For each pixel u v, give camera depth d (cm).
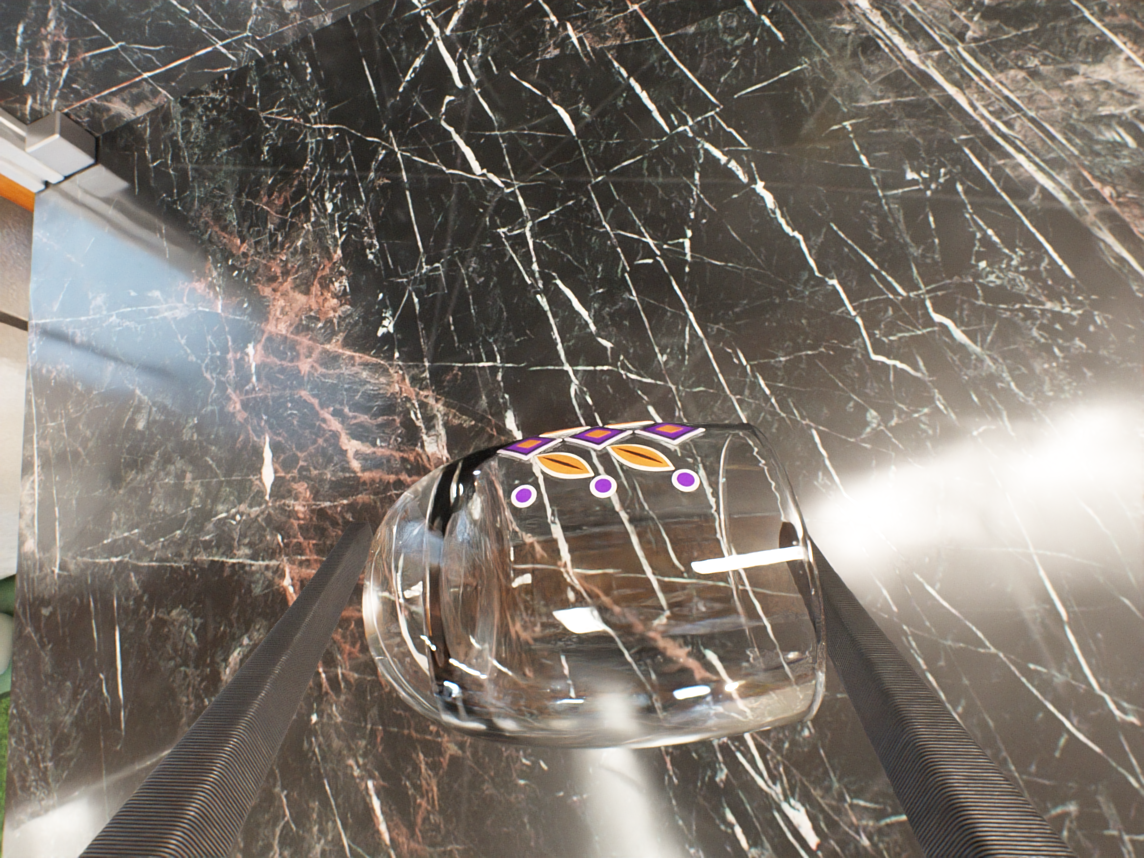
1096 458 19.9
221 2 33.8
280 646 7.7
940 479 20.9
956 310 22.4
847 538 21.1
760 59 28.0
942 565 20.1
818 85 26.8
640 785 20.4
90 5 32.0
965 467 20.8
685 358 24.6
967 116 24.6
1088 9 24.6
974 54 25.3
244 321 31.3
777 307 24.2
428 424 26.7
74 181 38.5
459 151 31.0
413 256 29.7
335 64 35.5
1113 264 21.5
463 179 30.4
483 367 26.8
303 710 24.2
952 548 20.2
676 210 26.7
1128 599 18.6
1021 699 18.5
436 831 21.6
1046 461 20.2
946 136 24.5
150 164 37.1
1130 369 20.4
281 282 31.4
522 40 32.2
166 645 26.7
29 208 55.2
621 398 24.7
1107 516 19.3
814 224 24.9
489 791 21.6
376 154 32.4
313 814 22.9
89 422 31.9
